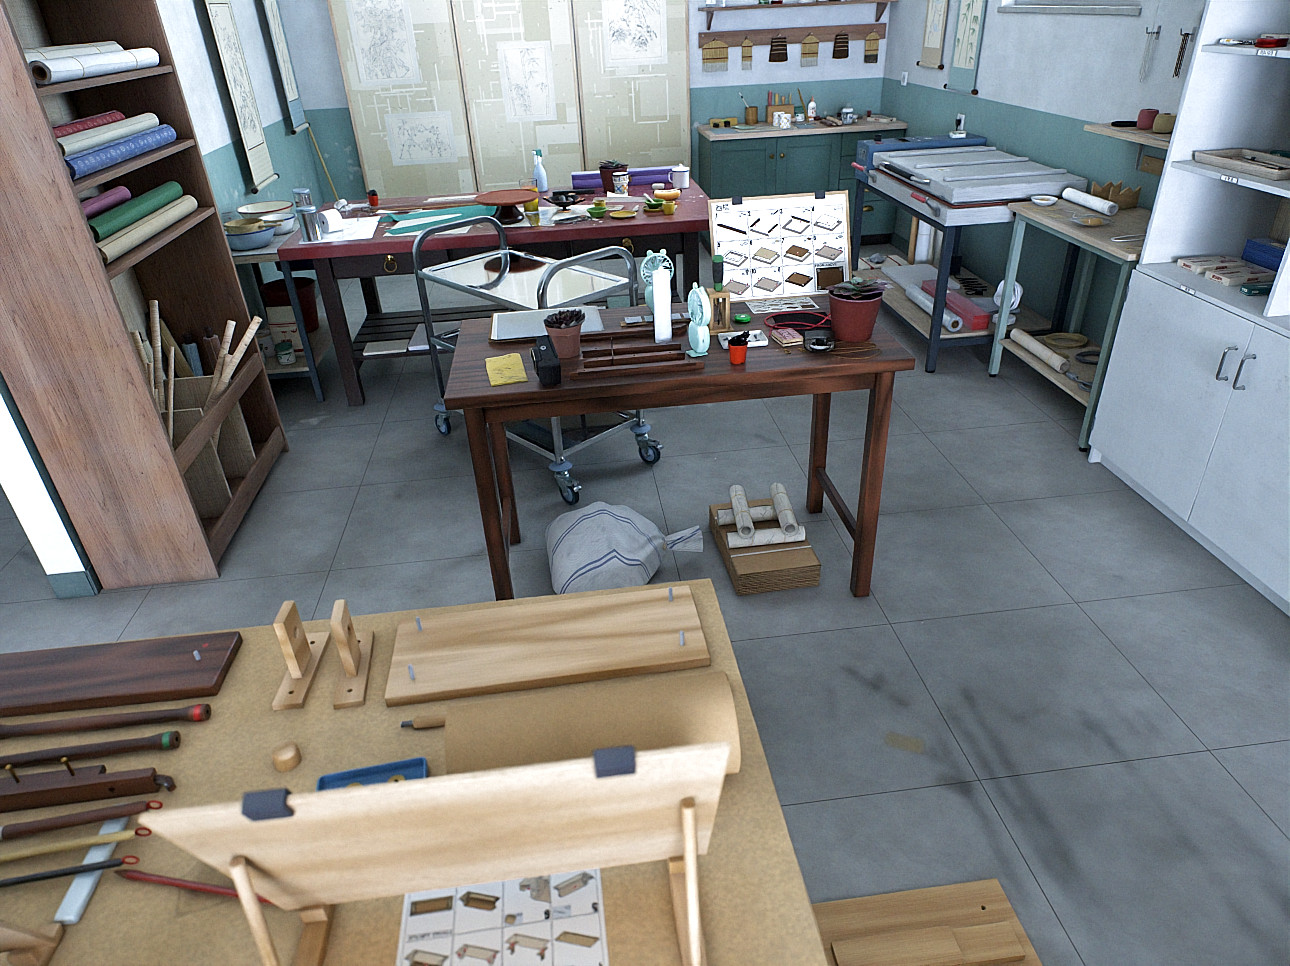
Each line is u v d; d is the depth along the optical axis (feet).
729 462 11.379
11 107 6.980
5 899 2.986
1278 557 8.043
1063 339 12.989
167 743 3.531
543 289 9.266
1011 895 5.833
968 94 16.189
